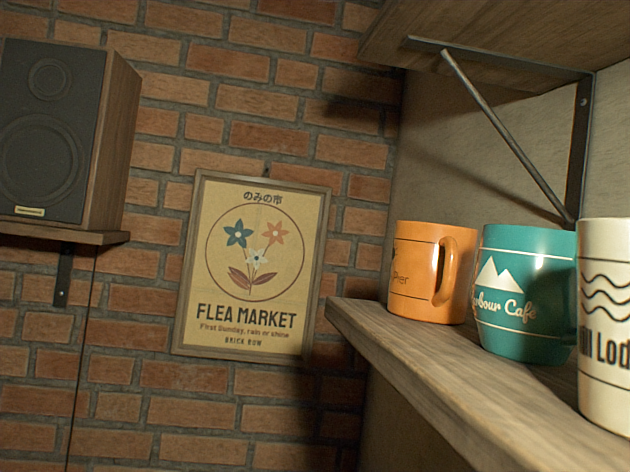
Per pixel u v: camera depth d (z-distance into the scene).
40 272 1.041
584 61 0.484
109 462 1.052
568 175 0.532
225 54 1.094
